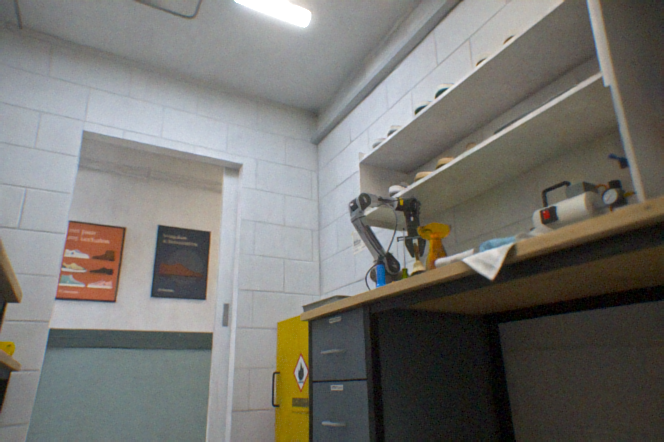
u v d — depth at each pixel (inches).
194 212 166.46
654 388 53.63
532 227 69.42
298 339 91.83
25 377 93.55
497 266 41.49
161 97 124.33
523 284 52.11
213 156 126.17
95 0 105.54
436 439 62.98
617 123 59.51
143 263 153.41
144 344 145.90
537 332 66.85
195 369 151.17
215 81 132.28
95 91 116.71
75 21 111.37
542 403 64.84
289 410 91.11
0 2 107.35
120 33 114.79
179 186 166.79
